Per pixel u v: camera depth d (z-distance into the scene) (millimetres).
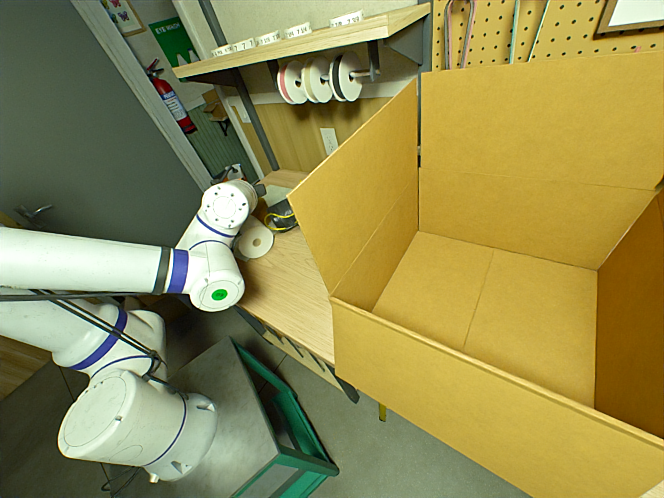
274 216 985
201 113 2408
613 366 399
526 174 519
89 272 383
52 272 358
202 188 2267
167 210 2043
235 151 2791
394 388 433
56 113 1430
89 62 1478
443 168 608
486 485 997
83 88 1488
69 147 1508
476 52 589
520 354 495
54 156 1469
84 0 1423
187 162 2097
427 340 345
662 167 402
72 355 550
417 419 432
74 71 1441
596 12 456
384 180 499
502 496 967
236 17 885
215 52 883
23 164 1382
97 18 1483
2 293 453
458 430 384
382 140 450
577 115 415
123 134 1695
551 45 516
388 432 1191
